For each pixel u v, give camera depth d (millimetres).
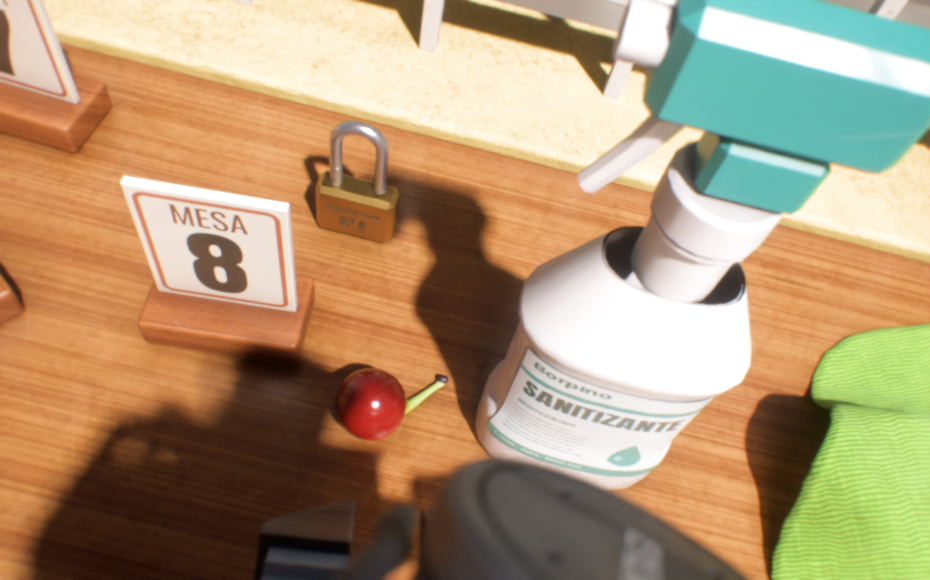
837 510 363
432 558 93
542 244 471
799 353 454
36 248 417
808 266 493
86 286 409
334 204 429
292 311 393
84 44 517
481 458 114
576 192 498
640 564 102
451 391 407
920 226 528
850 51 179
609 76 541
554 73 558
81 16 519
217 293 385
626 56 194
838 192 534
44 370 381
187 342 390
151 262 367
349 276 437
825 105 188
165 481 360
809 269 492
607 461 354
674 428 326
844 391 439
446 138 522
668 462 404
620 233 281
